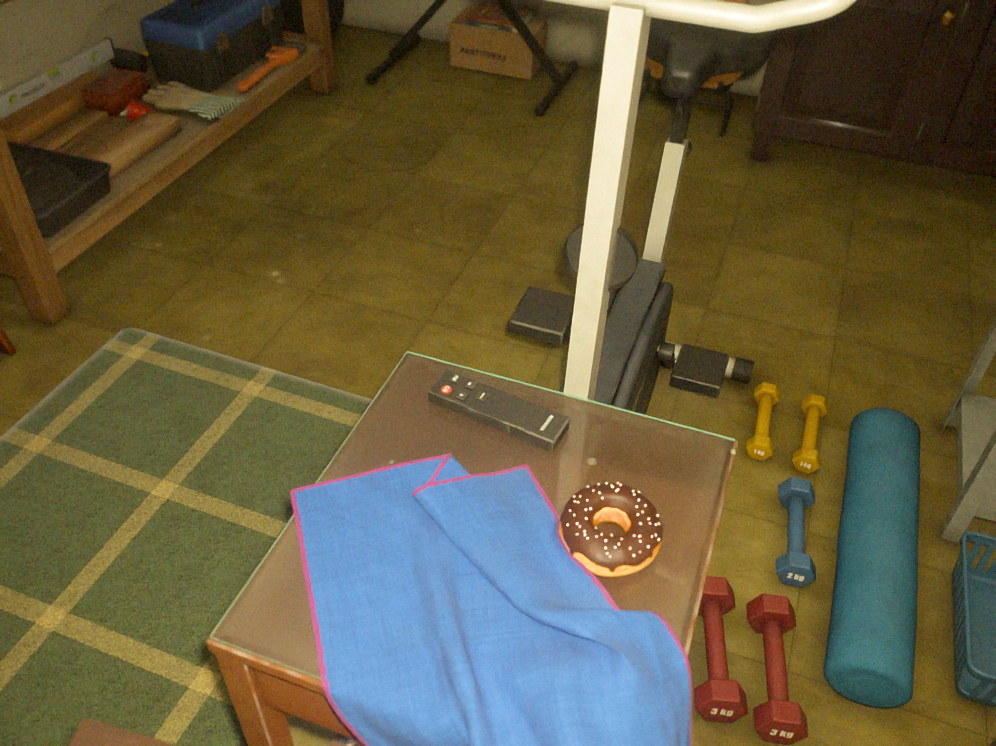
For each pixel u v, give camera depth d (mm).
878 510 1555
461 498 927
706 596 1475
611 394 1313
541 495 950
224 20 2517
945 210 2501
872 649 1352
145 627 1470
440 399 1038
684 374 1664
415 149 2686
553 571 878
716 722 1377
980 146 2414
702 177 2604
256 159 2618
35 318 2041
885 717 1389
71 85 2482
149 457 1745
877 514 1548
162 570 1553
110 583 1531
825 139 2542
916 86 2368
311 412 1847
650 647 804
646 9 865
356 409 1857
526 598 832
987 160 2423
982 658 1465
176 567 1558
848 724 1380
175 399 1866
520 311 1447
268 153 2646
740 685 1423
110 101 2405
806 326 2103
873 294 2202
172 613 1491
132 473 1714
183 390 1886
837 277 2252
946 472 1772
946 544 1640
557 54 3167
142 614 1488
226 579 1542
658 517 892
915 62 2337
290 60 2719
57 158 2159
